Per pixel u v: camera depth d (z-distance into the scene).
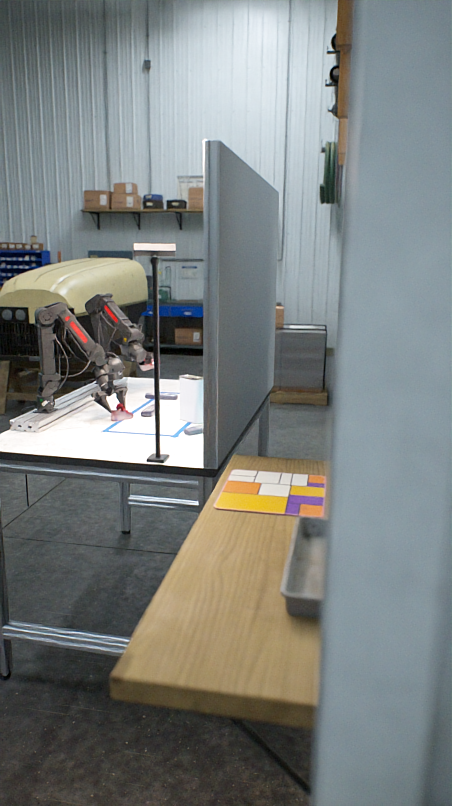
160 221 9.904
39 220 10.278
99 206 9.649
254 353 2.422
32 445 2.053
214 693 0.826
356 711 0.352
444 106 0.274
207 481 1.870
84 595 2.780
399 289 0.295
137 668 0.868
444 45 0.269
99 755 1.886
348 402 0.312
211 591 1.072
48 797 1.737
